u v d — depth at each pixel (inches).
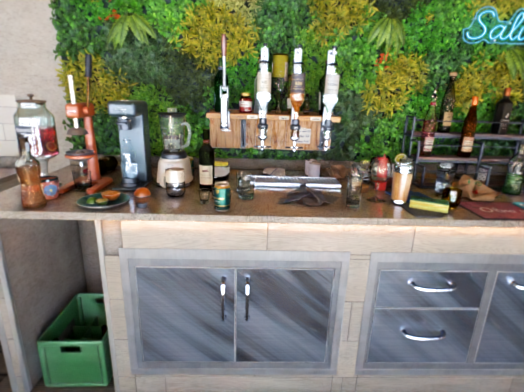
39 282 65.94
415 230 56.36
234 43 75.55
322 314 60.46
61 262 73.44
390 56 76.67
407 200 62.57
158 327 60.31
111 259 56.31
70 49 75.33
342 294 59.27
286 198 60.33
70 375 64.42
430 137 74.45
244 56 76.57
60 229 72.77
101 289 85.35
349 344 62.63
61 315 69.63
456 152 85.20
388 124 82.02
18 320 60.20
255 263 57.20
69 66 77.38
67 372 64.19
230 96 79.75
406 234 56.46
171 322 60.08
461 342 63.08
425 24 77.30
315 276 58.19
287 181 74.65
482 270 58.79
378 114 81.03
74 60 76.32
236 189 67.61
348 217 54.22
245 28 74.53
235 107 81.47
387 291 59.45
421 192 69.78
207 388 64.70
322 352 62.86
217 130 82.67
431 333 62.30
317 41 76.70
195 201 59.55
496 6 76.03
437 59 77.92
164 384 64.12
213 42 76.20
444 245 57.26
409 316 61.09
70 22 74.44
